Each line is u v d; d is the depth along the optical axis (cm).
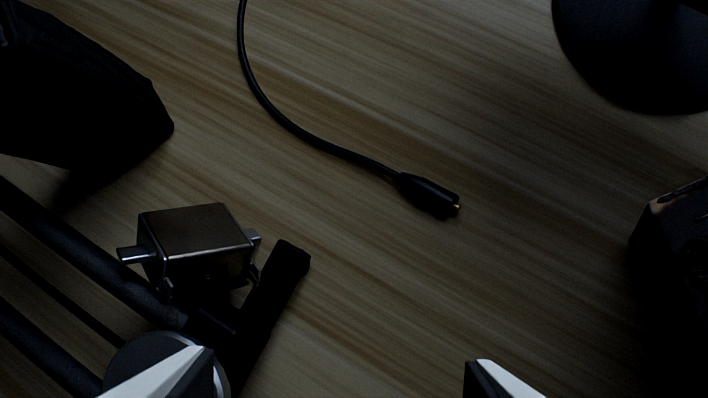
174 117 46.1
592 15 37.7
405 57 41.8
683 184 36.1
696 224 23.6
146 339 36.3
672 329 32.6
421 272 39.9
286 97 43.8
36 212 42.2
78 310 41.7
